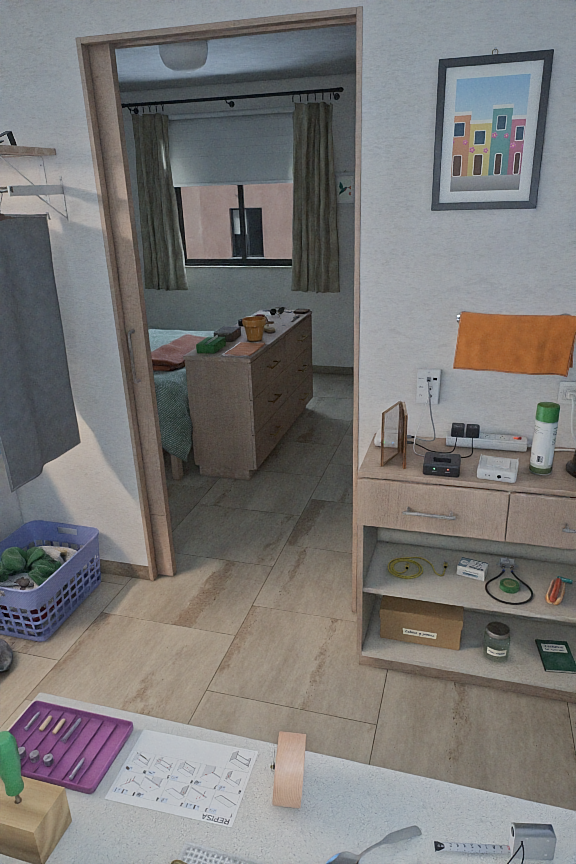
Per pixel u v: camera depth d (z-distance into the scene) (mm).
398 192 1917
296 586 2721
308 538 3085
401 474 1907
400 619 2198
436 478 1874
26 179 2143
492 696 2112
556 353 1881
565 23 1651
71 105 2103
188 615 2560
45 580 2477
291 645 2375
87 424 2577
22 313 2148
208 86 5104
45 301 2213
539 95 1715
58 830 904
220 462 3702
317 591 2683
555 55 1682
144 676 2249
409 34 1758
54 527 2797
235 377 3467
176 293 5860
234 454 3654
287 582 2750
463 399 2097
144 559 2763
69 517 2796
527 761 1874
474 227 1893
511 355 1913
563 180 1783
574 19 1643
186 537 3131
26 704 2145
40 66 2084
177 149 5347
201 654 2345
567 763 1864
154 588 2741
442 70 1747
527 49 1695
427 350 2070
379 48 1791
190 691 2175
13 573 2494
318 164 4952
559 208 1812
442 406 2126
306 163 4993
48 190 2148
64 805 914
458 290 1973
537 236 1854
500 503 1825
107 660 2331
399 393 2152
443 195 1876
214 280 5707
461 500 1856
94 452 2621
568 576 2129
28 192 2054
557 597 1993
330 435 4332
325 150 4892
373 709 2075
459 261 1941
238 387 3484
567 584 2088
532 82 1708
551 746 1921
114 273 2302
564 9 1641
